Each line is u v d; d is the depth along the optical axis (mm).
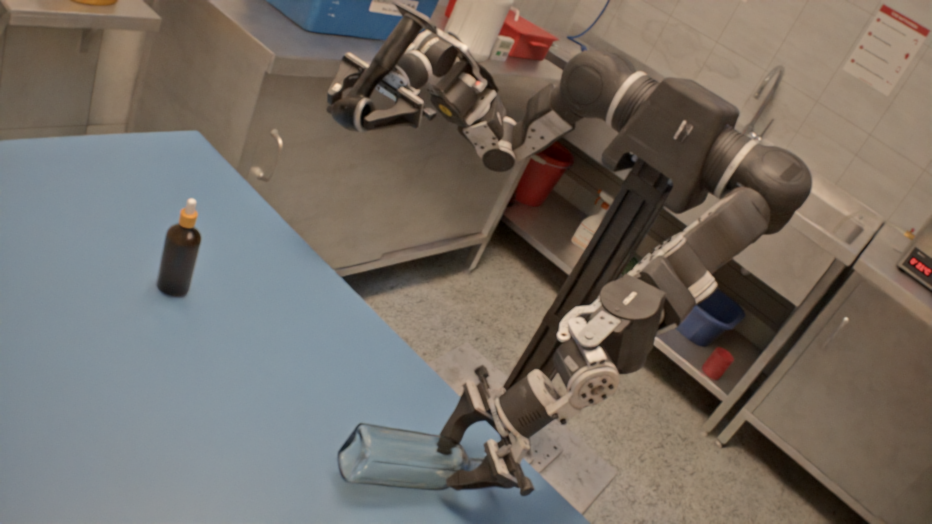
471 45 1930
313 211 1820
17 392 621
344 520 673
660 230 3100
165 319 794
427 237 2399
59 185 907
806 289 2181
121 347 729
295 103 1529
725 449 2501
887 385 2086
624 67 1011
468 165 2294
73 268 792
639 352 751
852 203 2569
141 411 673
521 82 2094
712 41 2826
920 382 2019
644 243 3182
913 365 2027
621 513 1994
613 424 2348
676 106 933
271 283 936
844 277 2651
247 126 1470
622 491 2078
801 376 2261
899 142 2441
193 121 1609
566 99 1041
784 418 2319
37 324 700
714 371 2468
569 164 3007
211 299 857
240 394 751
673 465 2292
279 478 682
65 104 1686
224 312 848
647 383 2662
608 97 998
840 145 2581
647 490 2129
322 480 703
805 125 2652
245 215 1044
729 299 2795
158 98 1701
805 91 2628
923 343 1999
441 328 2400
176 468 638
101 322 745
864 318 2104
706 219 865
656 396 2611
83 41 1606
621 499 2046
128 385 692
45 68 1584
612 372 682
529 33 2195
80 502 563
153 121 1734
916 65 2354
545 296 2898
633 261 3042
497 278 2855
